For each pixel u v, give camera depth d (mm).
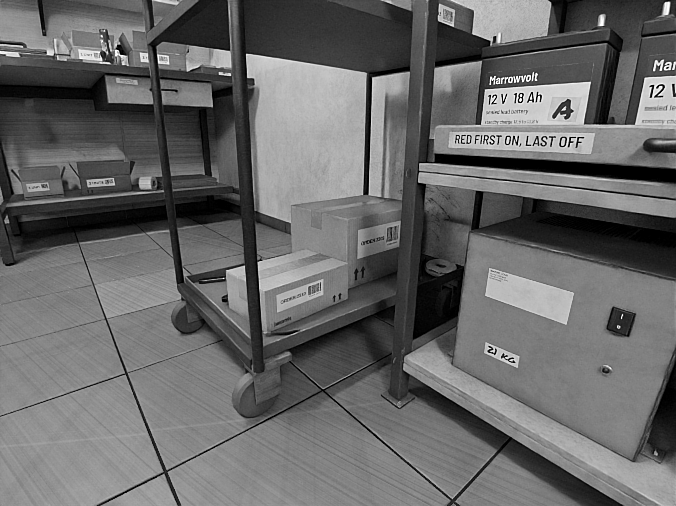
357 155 1500
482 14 990
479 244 590
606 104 494
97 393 761
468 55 934
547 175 444
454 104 1114
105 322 1057
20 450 608
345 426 687
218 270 1045
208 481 568
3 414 689
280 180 2023
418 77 561
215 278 1012
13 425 662
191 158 2559
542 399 552
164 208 2518
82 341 954
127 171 1976
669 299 406
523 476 579
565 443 499
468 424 691
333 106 1558
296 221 1087
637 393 448
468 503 536
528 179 463
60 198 1786
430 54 552
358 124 1460
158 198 1983
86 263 1556
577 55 473
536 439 520
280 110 1890
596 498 536
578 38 467
